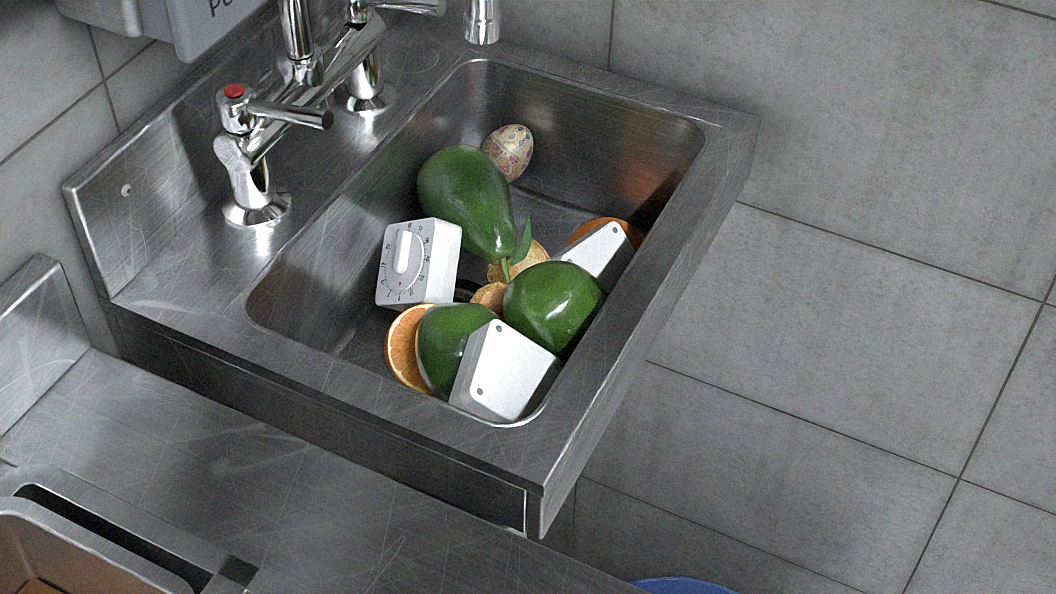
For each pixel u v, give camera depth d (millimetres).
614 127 987
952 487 1159
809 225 1026
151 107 791
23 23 662
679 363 1224
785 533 1334
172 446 730
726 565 1430
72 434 735
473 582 668
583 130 1004
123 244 791
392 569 673
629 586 668
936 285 1005
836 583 1352
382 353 944
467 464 726
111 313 811
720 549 1413
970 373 1052
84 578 701
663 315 856
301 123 773
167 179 811
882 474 1194
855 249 1020
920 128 912
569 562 678
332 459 725
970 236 956
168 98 793
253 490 709
